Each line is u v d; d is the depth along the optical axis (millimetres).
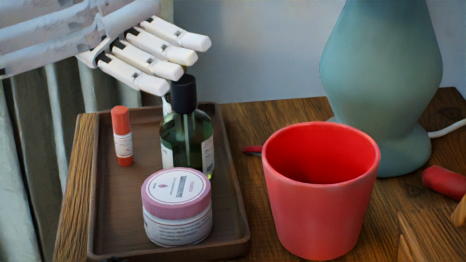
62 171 1395
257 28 1490
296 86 1569
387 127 762
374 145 659
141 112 882
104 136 858
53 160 1482
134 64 683
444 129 848
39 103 1404
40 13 297
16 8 288
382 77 722
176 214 660
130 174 790
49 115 1434
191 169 708
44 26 307
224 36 1492
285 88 1569
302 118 893
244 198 755
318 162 712
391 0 708
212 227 708
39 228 1451
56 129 1356
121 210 735
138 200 749
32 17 297
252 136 860
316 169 715
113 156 821
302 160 709
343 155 699
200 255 663
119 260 653
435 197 750
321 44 1524
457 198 737
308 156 709
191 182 688
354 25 728
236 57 1519
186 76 723
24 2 287
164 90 643
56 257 685
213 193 756
